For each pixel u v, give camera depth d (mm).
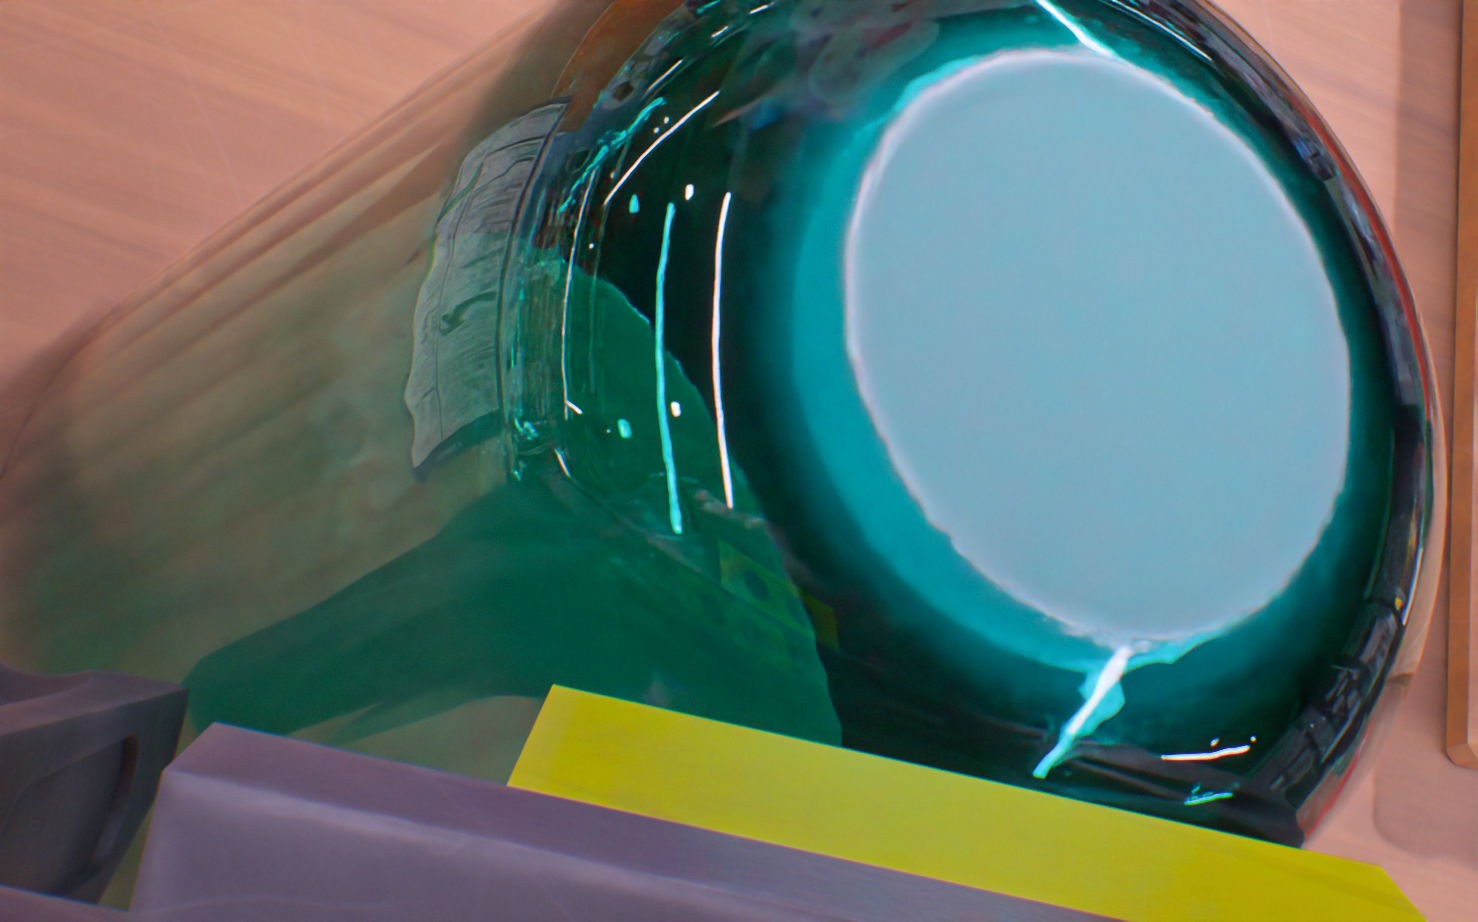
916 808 81
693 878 67
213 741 70
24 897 85
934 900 71
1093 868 79
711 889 67
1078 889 76
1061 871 78
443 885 66
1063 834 82
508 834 68
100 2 221
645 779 77
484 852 66
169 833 66
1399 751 268
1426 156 299
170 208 218
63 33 219
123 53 221
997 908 72
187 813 66
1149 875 80
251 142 224
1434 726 272
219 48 226
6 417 206
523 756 76
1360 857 261
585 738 80
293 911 66
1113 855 81
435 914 66
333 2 233
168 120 221
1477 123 299
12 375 207
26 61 216
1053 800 87
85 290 212
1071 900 74
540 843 67
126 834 156
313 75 229
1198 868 82
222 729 71
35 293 210
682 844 71
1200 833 87
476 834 67
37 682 157
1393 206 294
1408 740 270
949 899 71
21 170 213
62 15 219
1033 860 78
